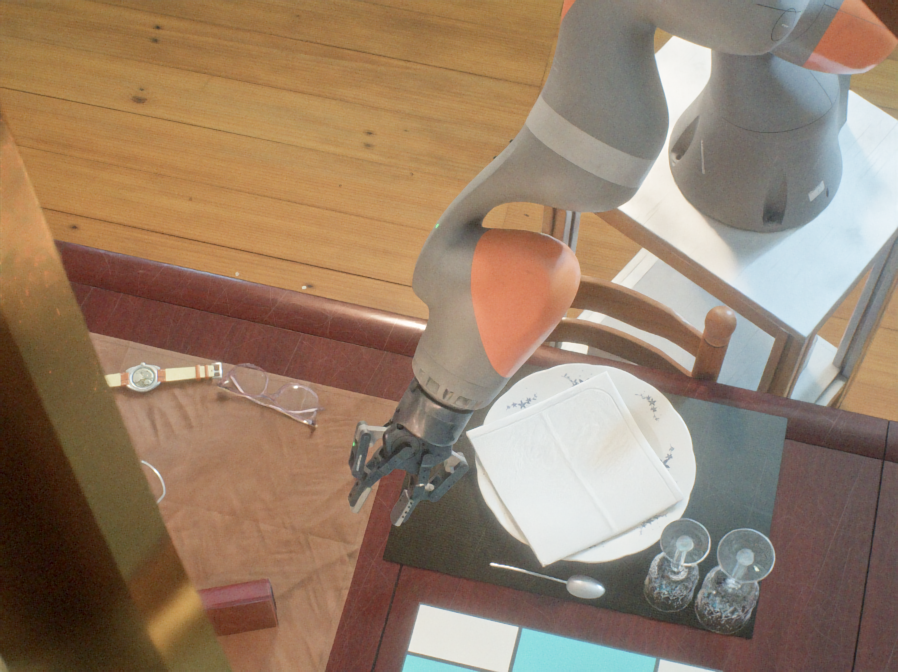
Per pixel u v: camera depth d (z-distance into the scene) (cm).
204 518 211.5
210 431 217.3
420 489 192.7
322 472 214.5
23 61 341.8
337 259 318.8
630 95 169.9
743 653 202.9
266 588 196.5
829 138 225.3
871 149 239.0
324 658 202.8
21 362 16.1
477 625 204.6
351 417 218.3
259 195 325.8
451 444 188.6
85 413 17.3
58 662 19.3
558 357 222.5
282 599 206.4
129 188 326.7
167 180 327.5
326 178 327.6
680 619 204.8
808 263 229.9
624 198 174.8
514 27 345.4
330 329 224.5
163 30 345.3
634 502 209.5
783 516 211.5
